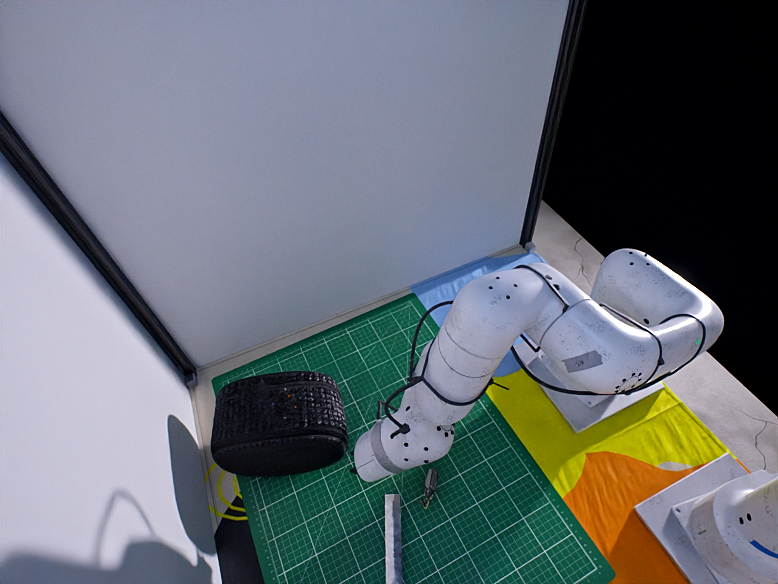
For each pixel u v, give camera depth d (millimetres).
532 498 705
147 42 503
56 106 509
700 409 1568
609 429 770
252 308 852
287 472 717
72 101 512
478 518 691
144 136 568
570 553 654
